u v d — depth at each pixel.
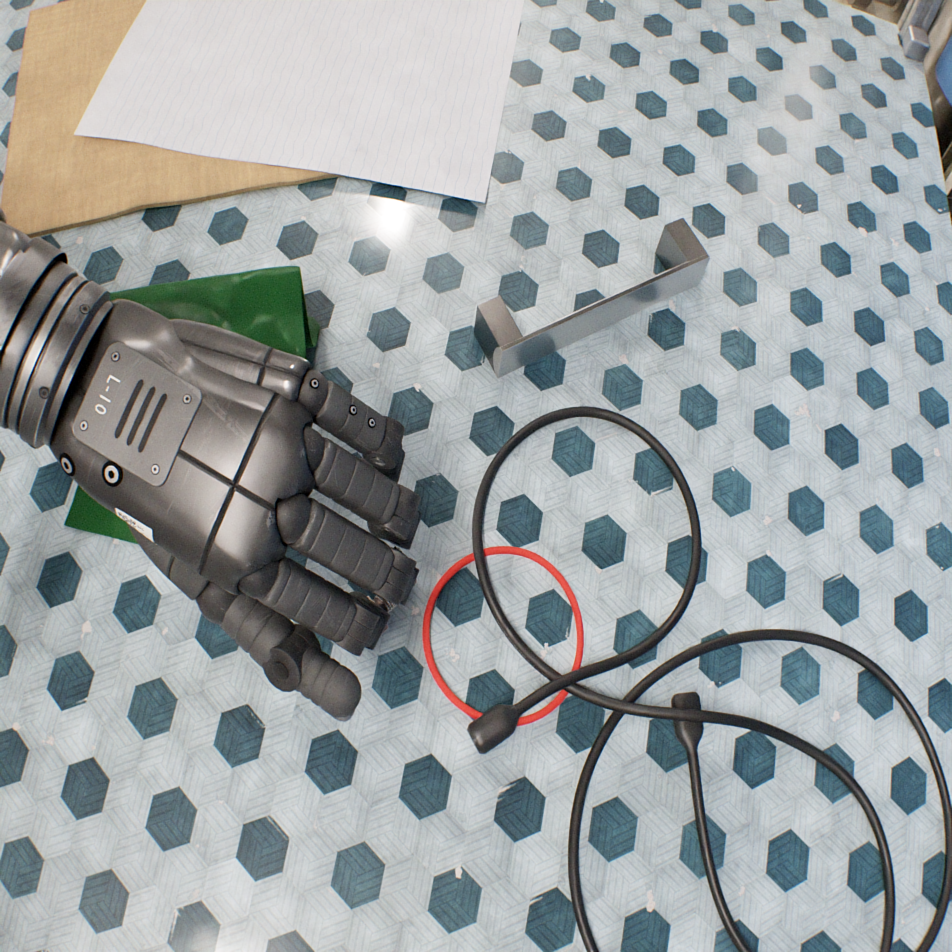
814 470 0.467
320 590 0.305
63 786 0.366
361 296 0.484
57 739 0.374
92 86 0.531
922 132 0.595
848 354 0.501
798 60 0.609
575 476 0.452
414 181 0.514
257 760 0.381
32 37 0.549
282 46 0.554
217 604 0.307
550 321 0.489
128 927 0.345
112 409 0.286
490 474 0.442
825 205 0.549
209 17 0.564
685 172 0.546
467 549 0.431
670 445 0.465
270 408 0.294
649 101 0.570
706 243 0.523
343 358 0.467
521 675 0.409
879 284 0.527
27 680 0.383
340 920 0.357
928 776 0.404
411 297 0.487
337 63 0.551
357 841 0.372
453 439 0.454
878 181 0.565
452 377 0.469
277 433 0.291
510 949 0.359
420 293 0.488
